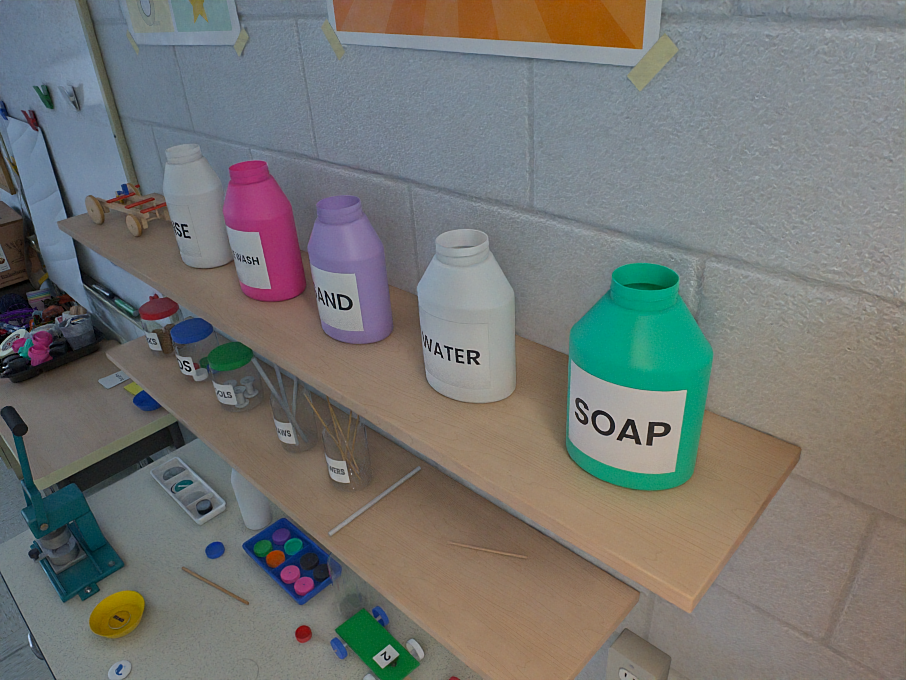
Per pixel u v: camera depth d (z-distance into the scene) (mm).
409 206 866
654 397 513
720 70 518
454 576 893
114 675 1190
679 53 535
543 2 599
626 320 504
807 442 598
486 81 688
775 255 549
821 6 450
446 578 890
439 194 815
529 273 760
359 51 806
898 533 569
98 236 1233
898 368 514
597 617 822
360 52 805
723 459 595
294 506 1028
